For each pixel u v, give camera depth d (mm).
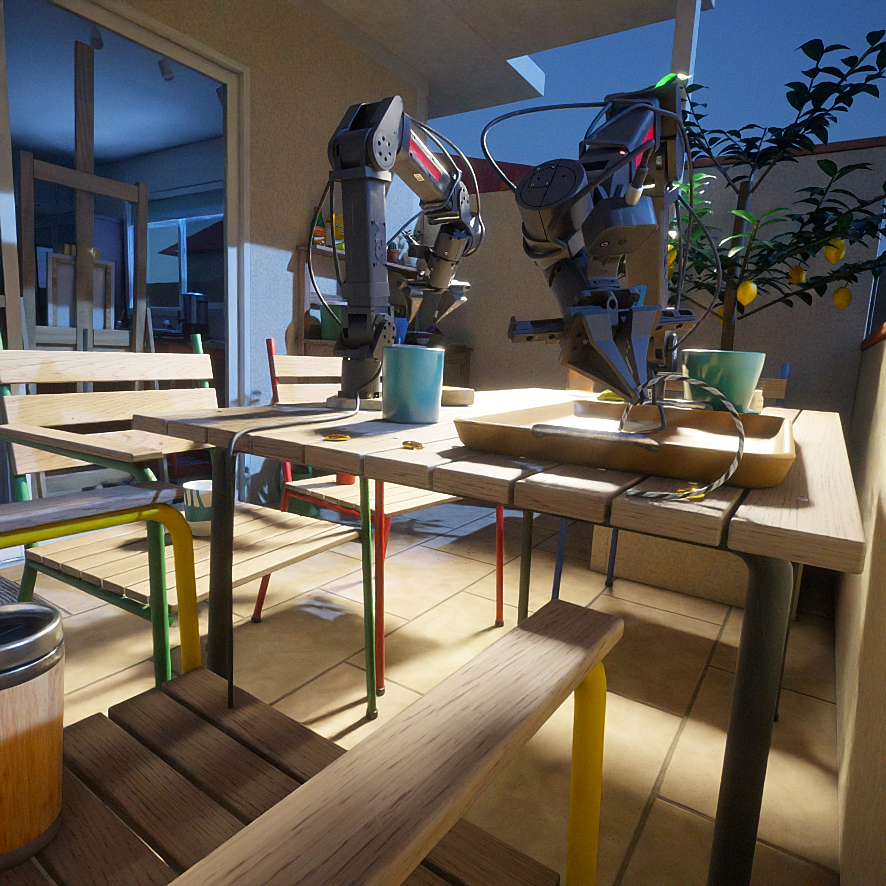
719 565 2061
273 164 2846
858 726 1016
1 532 521
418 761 232
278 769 554
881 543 1066
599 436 473
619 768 1206
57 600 1838
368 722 1315
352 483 1668
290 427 677
